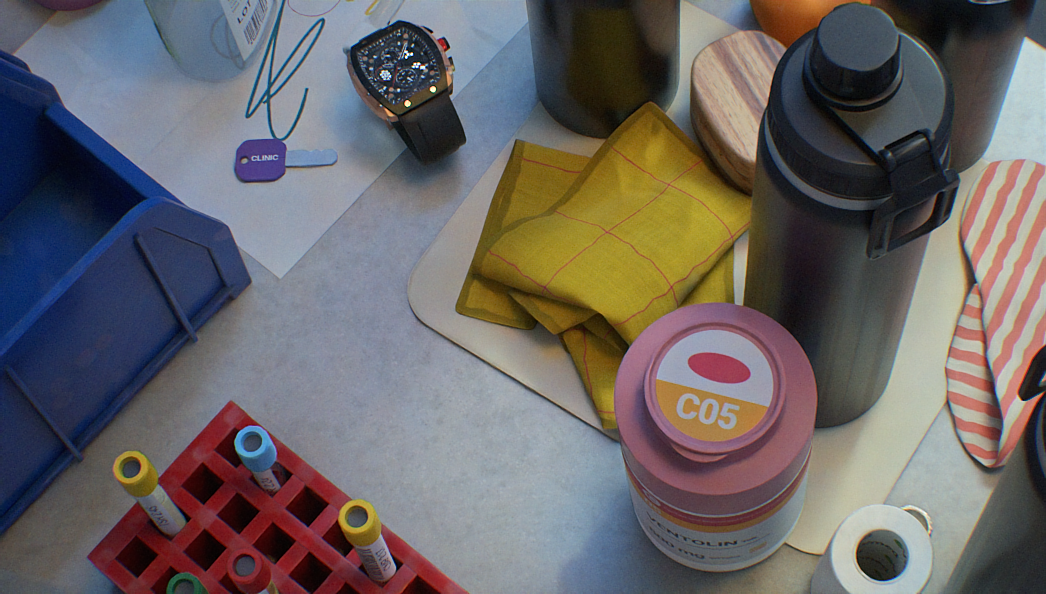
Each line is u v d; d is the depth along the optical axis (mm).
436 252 920
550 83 915
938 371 875
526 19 977
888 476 855
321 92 966
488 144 946
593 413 879
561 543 855
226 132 960
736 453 714
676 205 899
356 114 959
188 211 831
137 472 765
